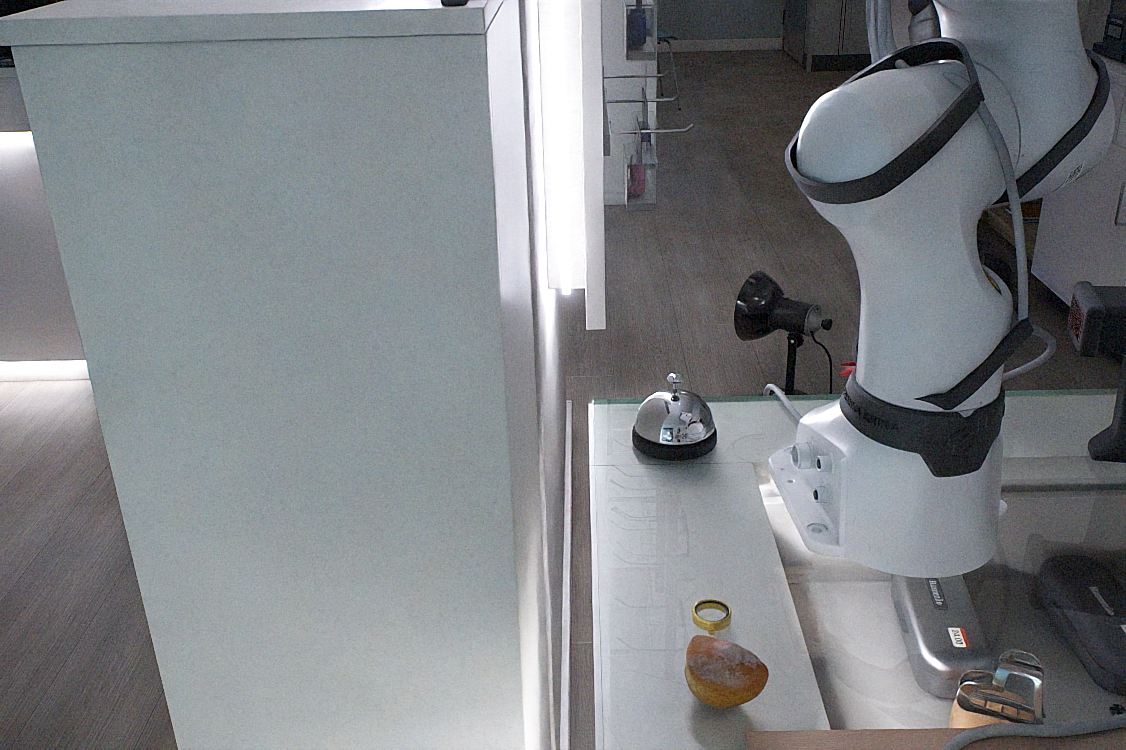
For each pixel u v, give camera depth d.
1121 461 1.004
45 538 2.628
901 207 0.712
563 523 2.422
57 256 3.248
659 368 3.426
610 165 5.011
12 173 3.140
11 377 3.455
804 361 3.447
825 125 0.714
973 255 0.750
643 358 3.499
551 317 1.871
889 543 0.856
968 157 0.710
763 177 5.468
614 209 5.024
